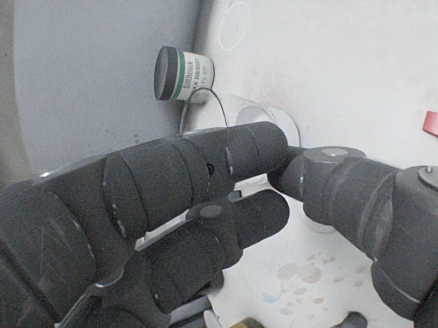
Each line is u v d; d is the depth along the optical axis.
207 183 0.051
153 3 0.256
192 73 0.250
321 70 0.131
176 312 0.950
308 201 0.064
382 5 0.075
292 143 0.150
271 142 0.061
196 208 0.074
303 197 0.069
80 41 0.227
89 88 0.277
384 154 0.099
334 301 0.133
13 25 0.143
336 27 0.110
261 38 0.180
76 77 0.254
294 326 0.173
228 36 0.230
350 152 0.058
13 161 0.240
